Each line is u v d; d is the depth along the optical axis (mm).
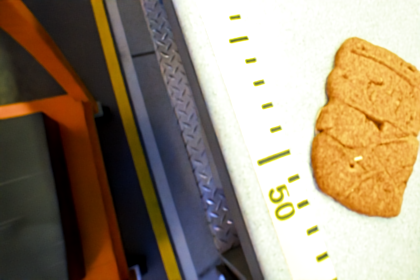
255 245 117
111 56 977
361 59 144
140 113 962
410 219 137
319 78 143
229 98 127
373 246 128
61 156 648
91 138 716
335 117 132
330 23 154
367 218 131
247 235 121
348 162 128
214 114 125
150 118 968
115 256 653
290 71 139
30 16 429
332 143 127
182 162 961
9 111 668
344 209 129
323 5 155
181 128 843
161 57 880
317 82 142
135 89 977
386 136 137
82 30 970
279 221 119
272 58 138
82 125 703
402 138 138
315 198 126
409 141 140
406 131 140
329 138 128
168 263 867
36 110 682
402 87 148
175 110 852
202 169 831
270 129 128
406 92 148
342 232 126
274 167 124
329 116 131
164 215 900
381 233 131
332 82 138
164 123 977
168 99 1001
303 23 149
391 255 130
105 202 689
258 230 116
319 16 153
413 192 141
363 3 164
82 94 689
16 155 567
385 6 169
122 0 1043
